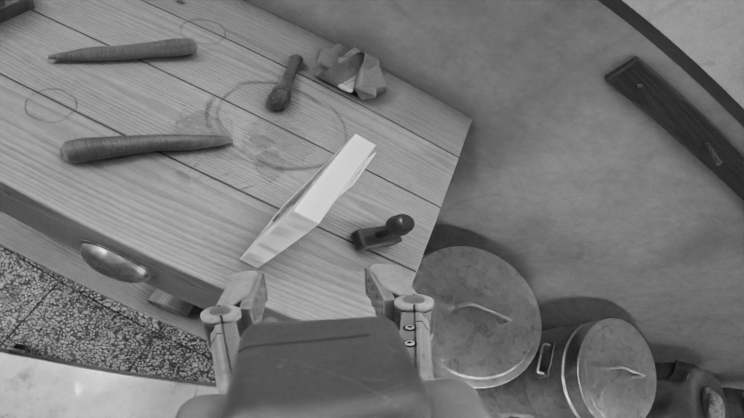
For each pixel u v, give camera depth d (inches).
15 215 18.28
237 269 15.96
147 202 15.57
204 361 41.80
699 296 37.60
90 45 17.49
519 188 32.28
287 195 18.53
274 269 16.63
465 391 2.84
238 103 19.75
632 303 42.58
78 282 34.50
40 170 14.09
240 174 17.99
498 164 30.70
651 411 40.08
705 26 17.04
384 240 18.57
